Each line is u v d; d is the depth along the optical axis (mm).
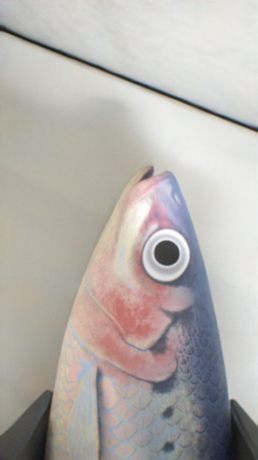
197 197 165
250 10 109
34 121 177
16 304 167
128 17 137
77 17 152
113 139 172
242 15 113
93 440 119
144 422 121
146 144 170
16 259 169
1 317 167
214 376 128
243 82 143
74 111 175
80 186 171
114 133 172
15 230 171
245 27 116
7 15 176
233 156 165
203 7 117
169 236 128
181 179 166
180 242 128
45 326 164
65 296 165
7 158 176
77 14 150
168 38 138
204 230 162
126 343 123
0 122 178
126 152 170
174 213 132
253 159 164
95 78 176
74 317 130
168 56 149
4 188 174
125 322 124
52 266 167
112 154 171
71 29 162
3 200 173
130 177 169
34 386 161
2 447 114
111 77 176
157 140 170
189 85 162
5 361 164
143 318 124
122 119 172
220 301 158
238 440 129
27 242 170
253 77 138
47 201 171
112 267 129
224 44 128
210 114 170
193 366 124
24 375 162
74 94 176
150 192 132
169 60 151
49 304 165
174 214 132
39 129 176
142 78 175
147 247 128
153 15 130
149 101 172
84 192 170
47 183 172
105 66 180
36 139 176
